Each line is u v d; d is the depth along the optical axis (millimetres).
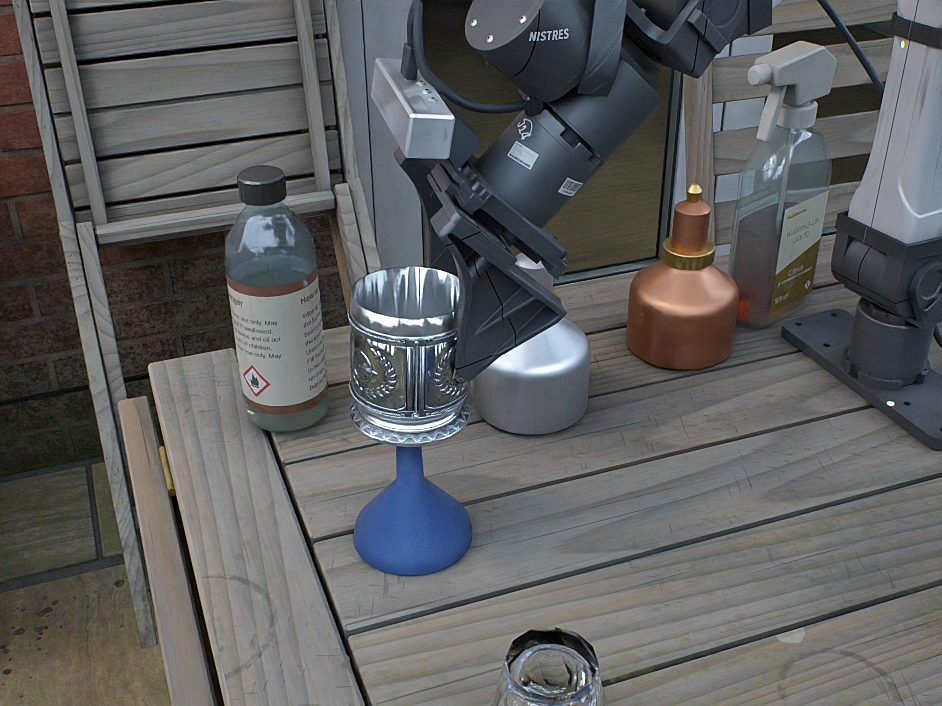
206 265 2006
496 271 661
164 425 916
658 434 897
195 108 1663
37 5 1546
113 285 1964
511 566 769
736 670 688
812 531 797
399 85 624
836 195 1528
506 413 886
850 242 888
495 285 667
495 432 902
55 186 1626
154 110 1645
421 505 763
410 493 762
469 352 693
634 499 829
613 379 967
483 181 651
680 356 962
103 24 1583
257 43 1738
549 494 835
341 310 2147
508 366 866
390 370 690
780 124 959
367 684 683
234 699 673
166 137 1663
